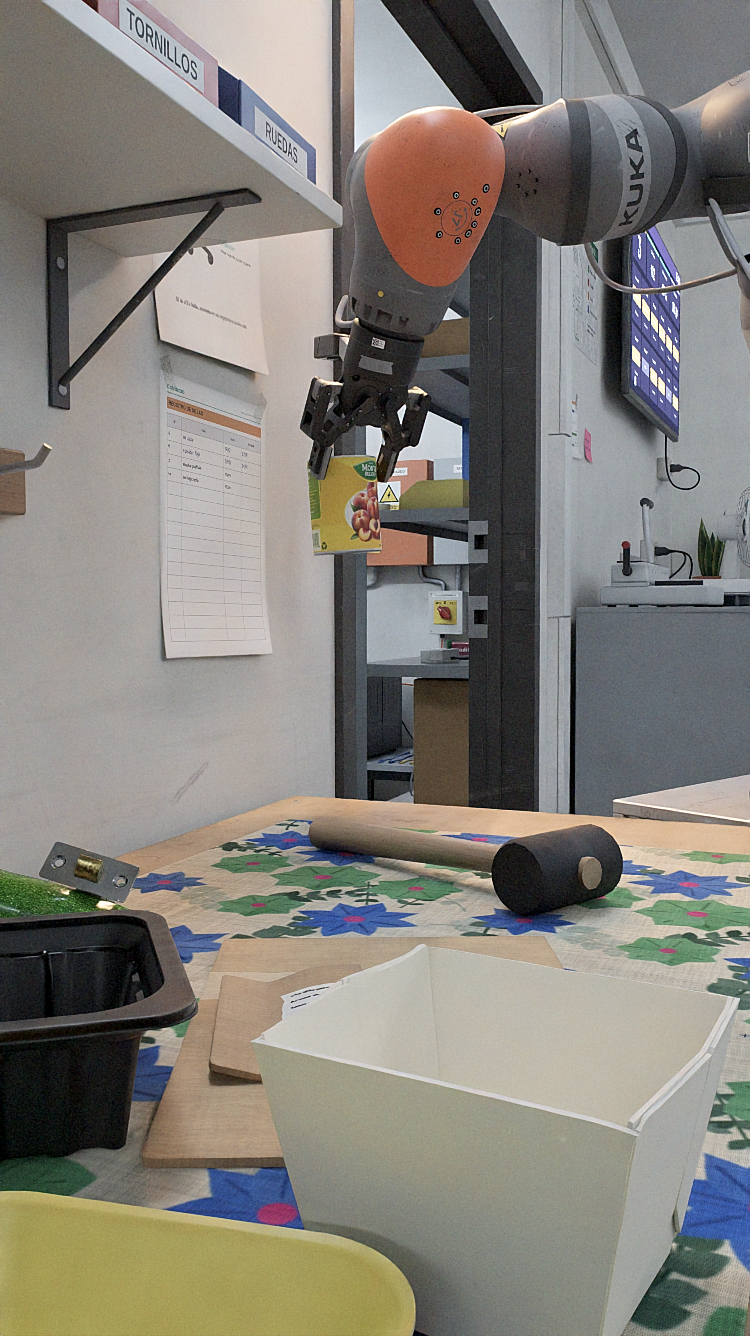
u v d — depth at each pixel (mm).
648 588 2644
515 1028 423
